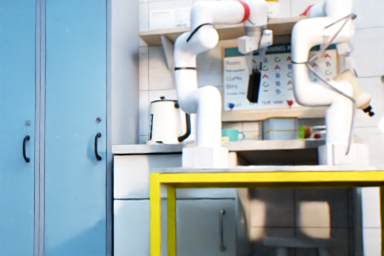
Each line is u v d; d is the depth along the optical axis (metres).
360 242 2.560
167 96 3.366
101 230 2.955
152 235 2.351
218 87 3.281
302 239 2.729
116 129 3.038
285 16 3.196
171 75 3.366
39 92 3.106
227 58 3.262
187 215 2.776
